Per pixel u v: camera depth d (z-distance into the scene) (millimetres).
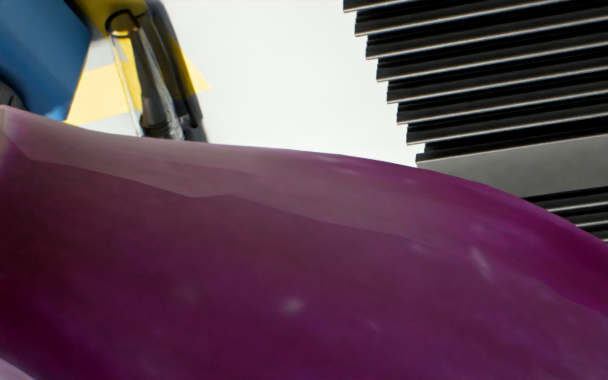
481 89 194
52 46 252
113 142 87
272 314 78
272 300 78
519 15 186
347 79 275
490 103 197
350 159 94
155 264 78
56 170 82
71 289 77
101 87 282
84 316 76
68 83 254
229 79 278
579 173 206
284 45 269
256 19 265
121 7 264
